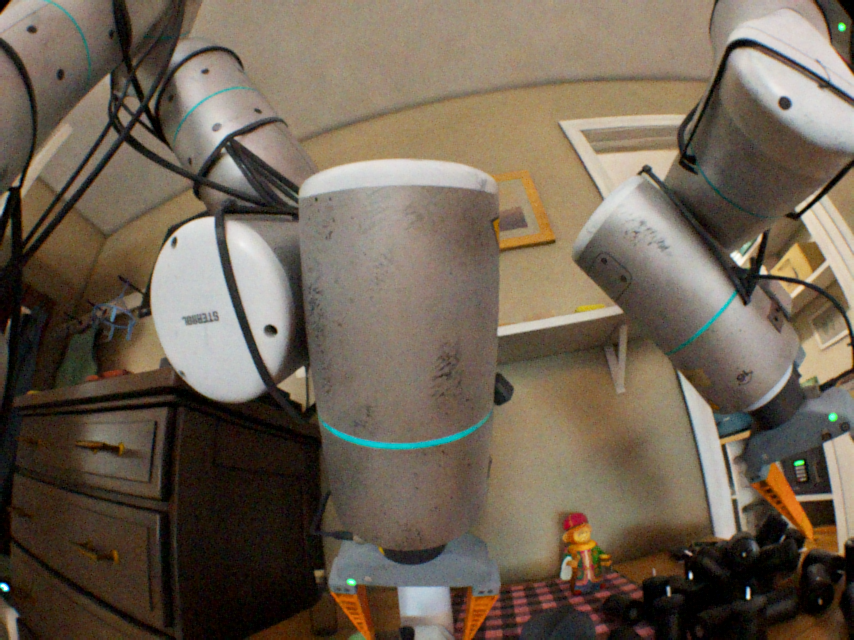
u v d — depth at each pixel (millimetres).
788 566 187
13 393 910
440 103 1333
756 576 215
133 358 1115
